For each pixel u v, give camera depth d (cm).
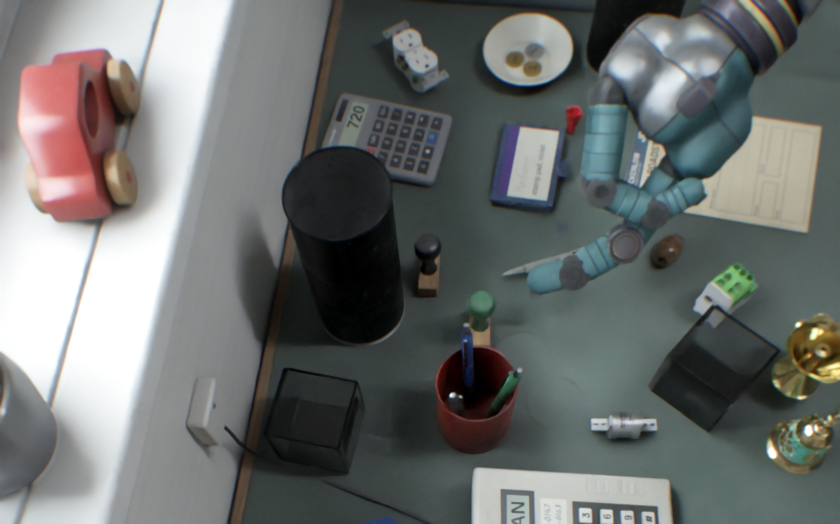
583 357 83.2
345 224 80.1
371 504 80.3
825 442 73.4
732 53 63.9
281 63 83.6
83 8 55.0
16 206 50.4
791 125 89.4
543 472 74.8
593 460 79.8
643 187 72.6
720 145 67.2
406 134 91.3
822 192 86.8
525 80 93.2
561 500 74.1
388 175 68.0
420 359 84.6
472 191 90.3
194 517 72.4
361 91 95.8
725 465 78.6
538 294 78.3
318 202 75.3
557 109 92.7
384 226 68.4
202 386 68.4
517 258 87.3
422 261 83.7
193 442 70.1
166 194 49.8
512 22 94.6
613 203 69.7
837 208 86.0
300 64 90.8
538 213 88.8
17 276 48.8
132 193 48.7
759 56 64.3
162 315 48.1
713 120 66.6
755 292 83.9
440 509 79.6
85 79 45.9
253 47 74.5
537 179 88.4
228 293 75.0
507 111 93.2
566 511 73.9
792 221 85.8
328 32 99.2
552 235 87.8
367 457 81.8
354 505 80.4
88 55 49.4
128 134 51.5
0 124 52.5
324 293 76.3
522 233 88.2
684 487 78.3
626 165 89.7
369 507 80.2
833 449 78.2
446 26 97.7
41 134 44.7
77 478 44.5
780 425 79.0
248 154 76.4
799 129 89.1
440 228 89.2
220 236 71.2
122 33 54.0
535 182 88.4
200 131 51.3
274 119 83.3
